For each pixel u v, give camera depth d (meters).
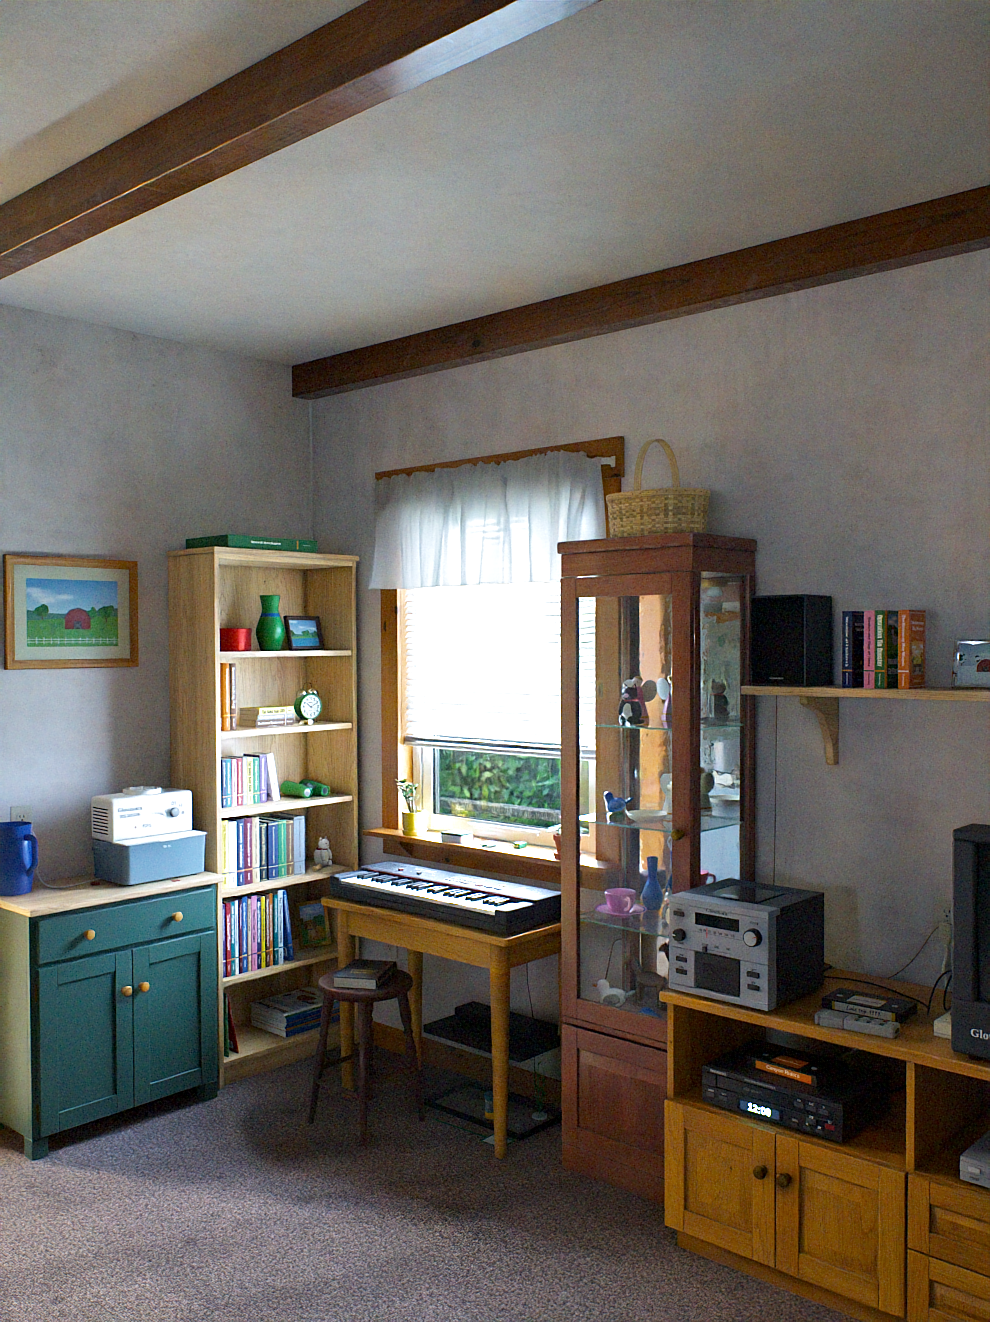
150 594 4.034
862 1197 2.517
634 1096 3.146
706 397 3.345
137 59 2.119
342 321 3.858
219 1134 3.565
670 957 2.848
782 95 2.271
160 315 3.777
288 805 4.127
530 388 3.786
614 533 3.263
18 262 2.877
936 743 2.921
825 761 3.122
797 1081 2.704
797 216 2.921
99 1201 3.141
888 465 2.988
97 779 3.896
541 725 3.815
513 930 3.353
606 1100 3.210
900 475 2.968
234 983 3.968
